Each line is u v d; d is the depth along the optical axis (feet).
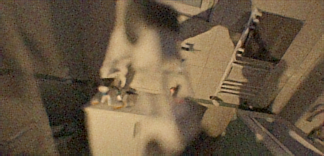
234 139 3.481
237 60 3.121
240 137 3.278
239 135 3.324
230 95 3.626
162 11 0.701
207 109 4.226
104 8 2.764
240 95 3.985
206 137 0.727
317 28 3.081
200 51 3.277
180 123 0.634
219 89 3.564
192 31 3.038
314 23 3.024
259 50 2.981
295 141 2.946
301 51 3.353
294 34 2.810
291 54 3.384
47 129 2.259
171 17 0.763
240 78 3.692
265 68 3.558
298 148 2.862
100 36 3.038
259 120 3.402
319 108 2.965
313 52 3.271
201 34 3.076
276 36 2.809
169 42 0.744
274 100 4.075
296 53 3.375
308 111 3.159
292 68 3.583
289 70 3.611
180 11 3.013
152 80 3.647
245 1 2.770
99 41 3.093
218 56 3.355
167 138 0.602
